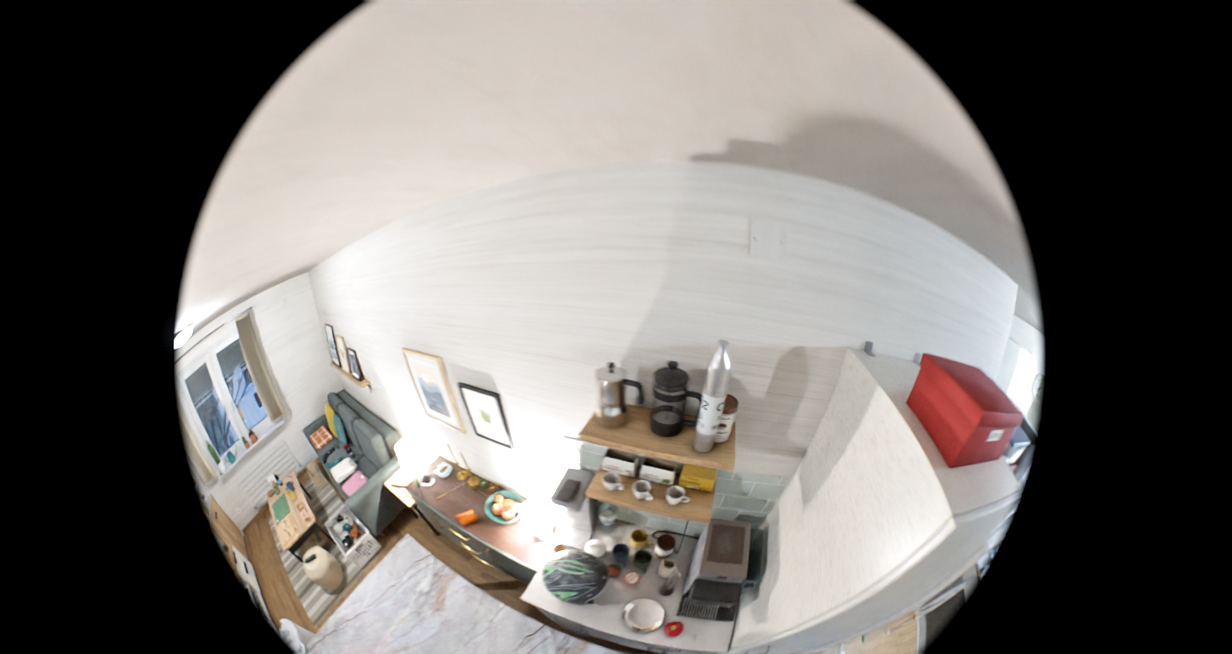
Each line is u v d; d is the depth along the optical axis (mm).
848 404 561
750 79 157
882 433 375
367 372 1865
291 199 199
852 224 474
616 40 123
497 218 825
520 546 1237
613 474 983
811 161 359
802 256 574
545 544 1265
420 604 729
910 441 274
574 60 156
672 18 85
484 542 1229
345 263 1371
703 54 132
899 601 179
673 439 790
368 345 1632
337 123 111
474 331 1081
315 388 2249
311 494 1686
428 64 102
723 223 619
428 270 1042
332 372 2526
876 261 480
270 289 1400
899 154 154
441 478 1618
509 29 90
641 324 821
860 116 131
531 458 1322
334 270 1508
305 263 1133
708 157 515
